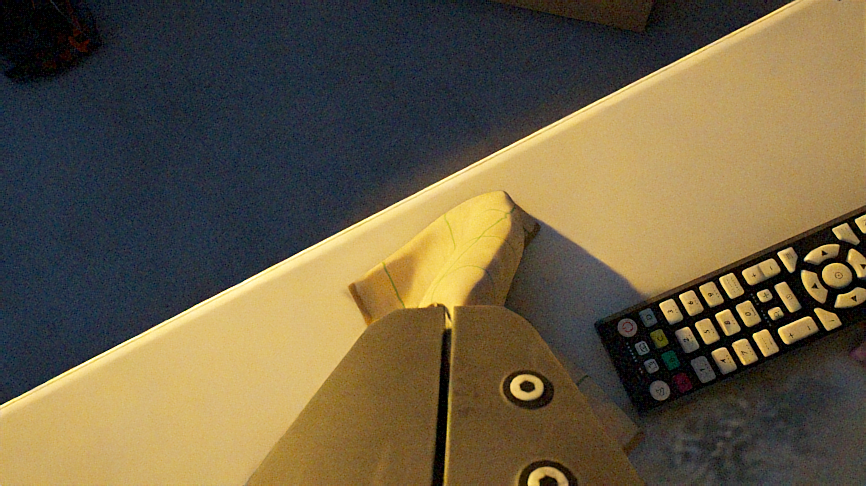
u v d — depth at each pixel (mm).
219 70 1256
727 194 298
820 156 298
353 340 298
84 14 1371
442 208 317
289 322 306
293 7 1290
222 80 1246
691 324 262
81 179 1207
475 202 284
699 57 329
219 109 1220
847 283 251
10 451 302
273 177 1145
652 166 309
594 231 301
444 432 99
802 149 301
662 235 295
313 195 1120
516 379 92
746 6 1136
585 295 290
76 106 1277
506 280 190
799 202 291
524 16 1198
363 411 89
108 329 1080
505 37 1186
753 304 259
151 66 1287
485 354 98
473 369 95
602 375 276
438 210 316
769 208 292
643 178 307
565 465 77
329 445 84
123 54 1310
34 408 308
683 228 295
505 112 1126
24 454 300
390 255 311
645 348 262
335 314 304
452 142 1119
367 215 1090
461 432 84
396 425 86
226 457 286
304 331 303
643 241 295
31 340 1094
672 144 311
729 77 321
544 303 291
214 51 1277
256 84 1230
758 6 1133
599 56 1141
